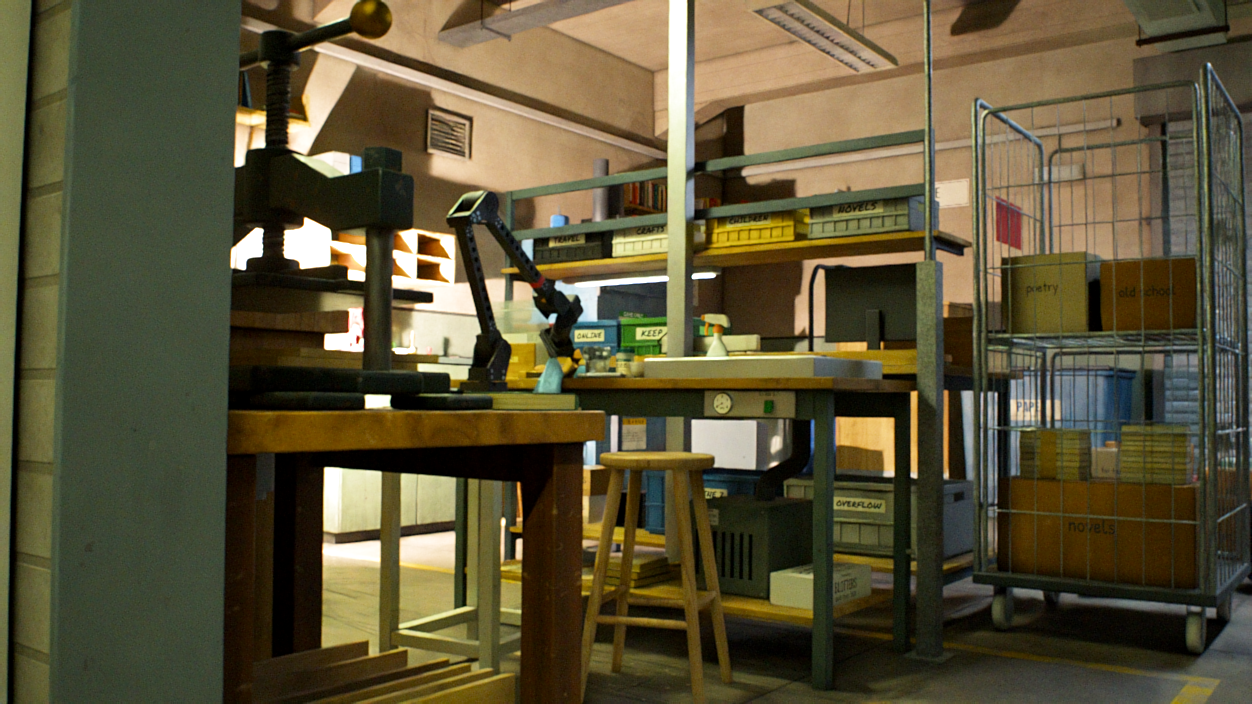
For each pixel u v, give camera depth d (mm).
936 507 3037
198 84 907
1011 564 3394
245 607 1015
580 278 4674
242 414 995
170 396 883
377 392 1228
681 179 3962
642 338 4202
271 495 1885
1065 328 3339
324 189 1296
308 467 1737
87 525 824
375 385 1223
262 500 1870
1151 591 3076
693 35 4014
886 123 8235
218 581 915
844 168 8438
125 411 851
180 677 884
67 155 820
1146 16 5348
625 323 4250
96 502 831
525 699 1395
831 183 8503
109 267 843
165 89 883
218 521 916
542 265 4475
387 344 1258
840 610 2848
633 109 8118
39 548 831
